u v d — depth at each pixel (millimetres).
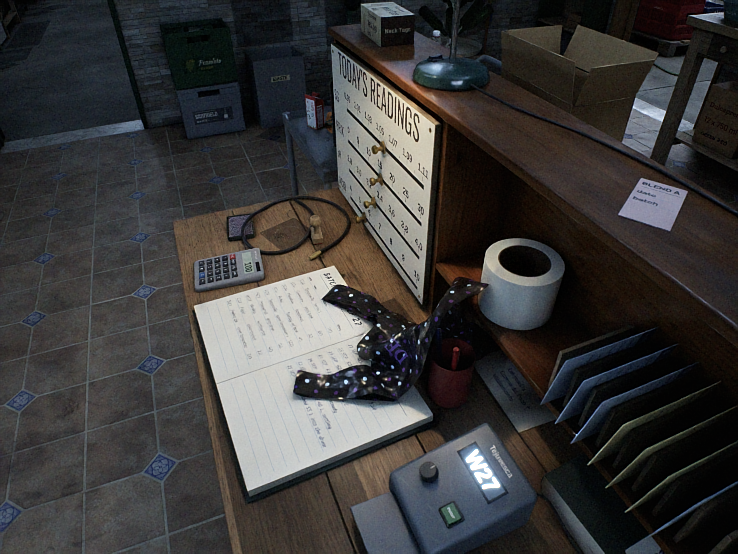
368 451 762
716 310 398
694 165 3100
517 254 810
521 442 775
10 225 2625
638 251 459
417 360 782
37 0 7549
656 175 572
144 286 2230
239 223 1234
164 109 3555
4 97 4166
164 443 1619
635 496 571
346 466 746
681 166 3089
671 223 492
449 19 3644
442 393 803
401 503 659
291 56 3621
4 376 1832
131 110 3864
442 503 640
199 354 919
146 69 3361
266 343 911
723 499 490
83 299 2164
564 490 666
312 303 995
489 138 649
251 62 3305
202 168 3096
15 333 2005
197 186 2922
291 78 3421
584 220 513
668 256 453
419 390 854
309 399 816
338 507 703
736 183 2924
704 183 2923
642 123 3607
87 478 1522
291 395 822
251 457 737
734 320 388
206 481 1518
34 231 2578
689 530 514
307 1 3498
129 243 2486
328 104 3831
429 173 820
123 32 3181
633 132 3483
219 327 945
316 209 1302
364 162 1106
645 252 458
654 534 540
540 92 1109
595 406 623
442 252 905
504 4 4062
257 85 3362
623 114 1101
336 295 998
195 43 3087
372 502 678
